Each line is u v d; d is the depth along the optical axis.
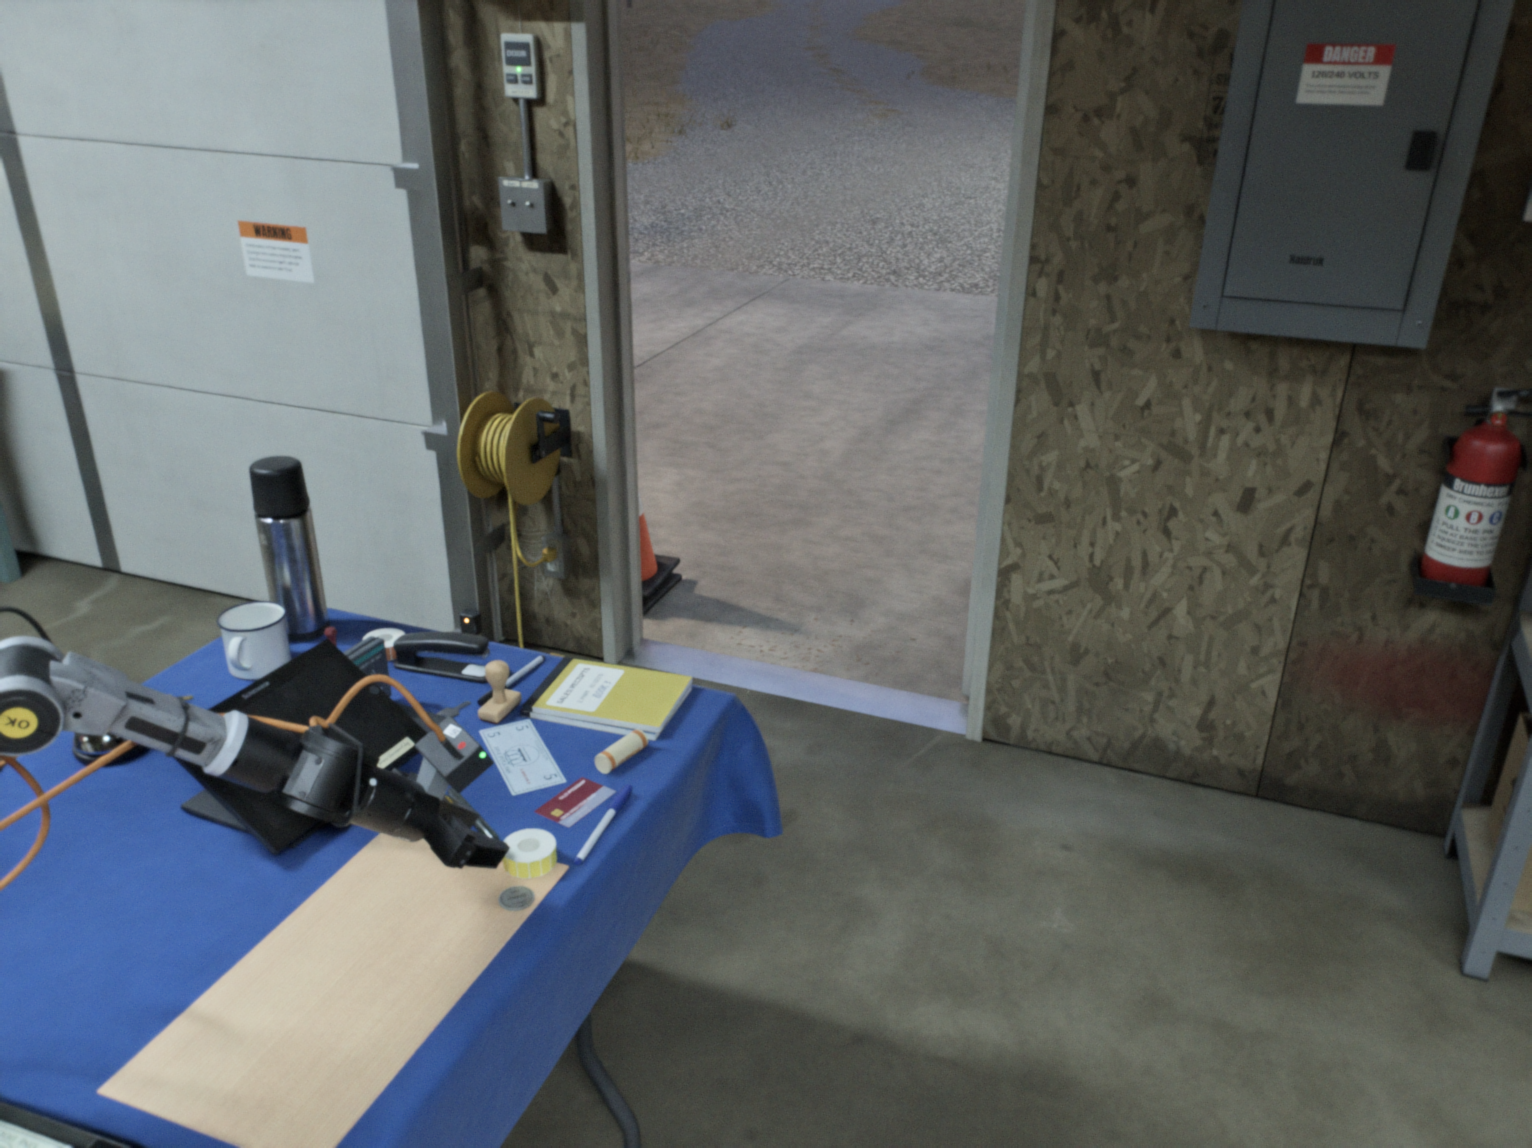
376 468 3.245
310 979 1.242
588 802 1.509
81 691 1.042
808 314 6.674
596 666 1.765
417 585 3.353
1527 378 2.275
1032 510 2.713
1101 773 2.882
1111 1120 2.020
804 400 5.349
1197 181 2.342
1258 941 2.392
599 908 1.398
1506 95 2.124
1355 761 2.673
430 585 3.336
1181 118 2.311
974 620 3.058
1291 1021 2.213
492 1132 1.256
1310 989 2.283
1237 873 2.570
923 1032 2.178
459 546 3.156
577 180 2.799
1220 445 2.515
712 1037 2.164
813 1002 2.238
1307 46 2.109
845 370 5.752
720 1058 2.123
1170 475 2.575
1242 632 2.650
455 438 3.027
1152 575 2.673
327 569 3.451
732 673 3.253
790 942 2.374
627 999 2.242
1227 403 2.478
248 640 1.734
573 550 3.211
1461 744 2.577
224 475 3.452
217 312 3.231
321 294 3.088
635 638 3.360
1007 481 2.708
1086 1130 2.002
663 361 5.860
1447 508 2.311
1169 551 2.638
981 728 2.976
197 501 3.529
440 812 1.335
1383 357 2.345
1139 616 2.720
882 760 2.920
